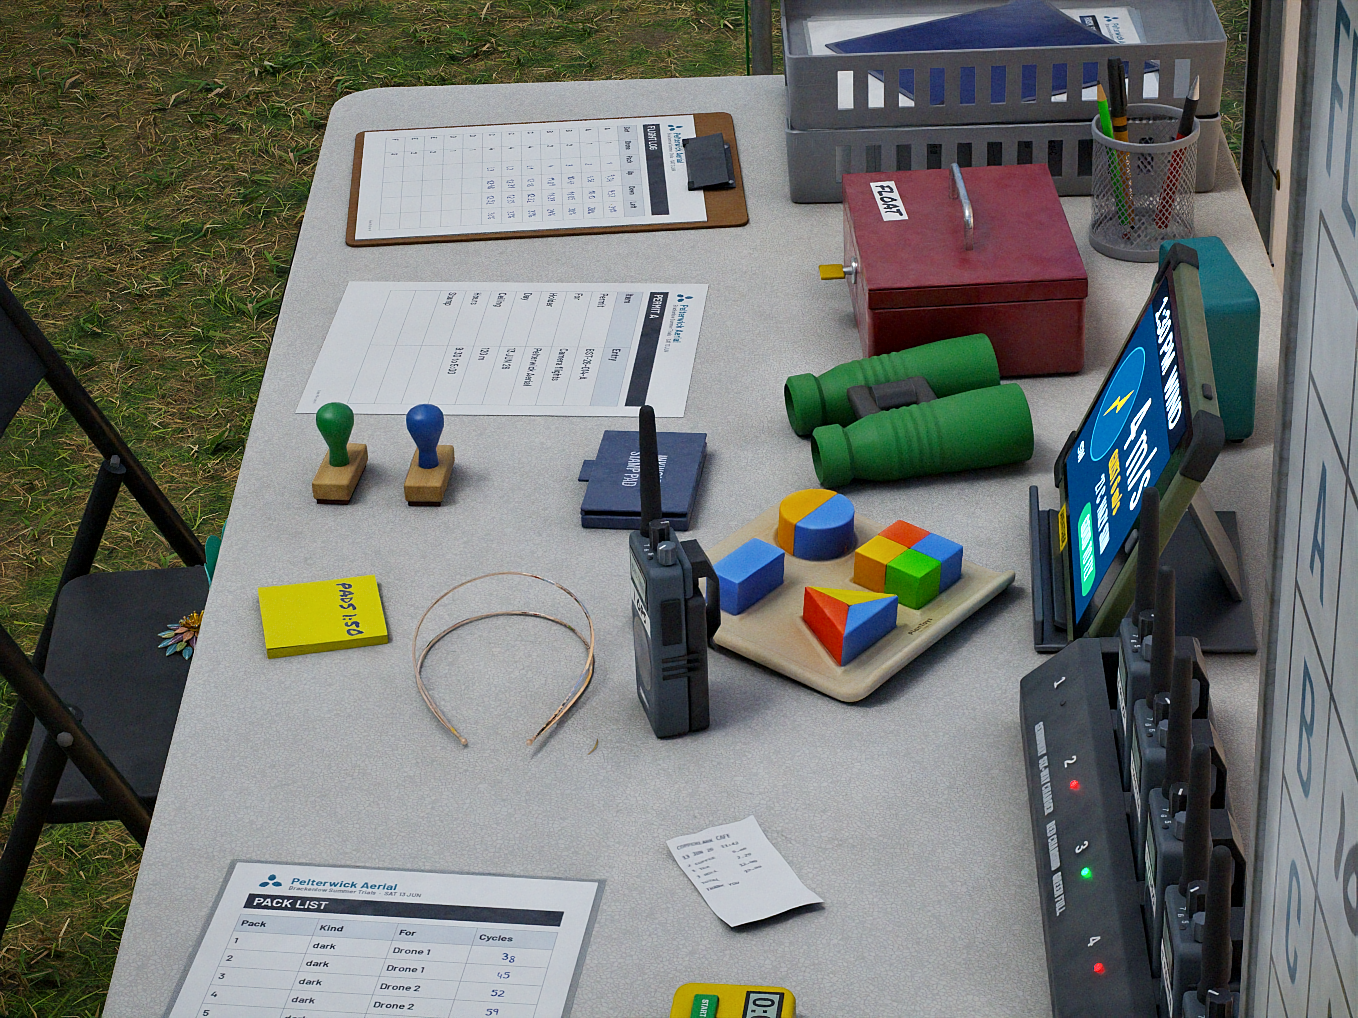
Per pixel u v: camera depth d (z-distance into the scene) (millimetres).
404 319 2440
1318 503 824
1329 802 821
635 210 2589
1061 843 1761
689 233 2557
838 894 1794
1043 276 2283
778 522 2117
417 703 1978
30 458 3832
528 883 1812
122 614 2642
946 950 1746
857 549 2046
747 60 3126
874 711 1952
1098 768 1789
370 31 5002
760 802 1874
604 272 2500
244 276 4249
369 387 2345
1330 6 787
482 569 2115
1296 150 825
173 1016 1720
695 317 2425
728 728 1942
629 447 2220
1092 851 1733
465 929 1777
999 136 2562
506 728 1951
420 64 4875
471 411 2307
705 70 4814
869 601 1997
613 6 5058
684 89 2816
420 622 2013
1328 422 806
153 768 2445
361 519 2179
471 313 2445
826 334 2394
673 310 2437
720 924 1774
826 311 2427
